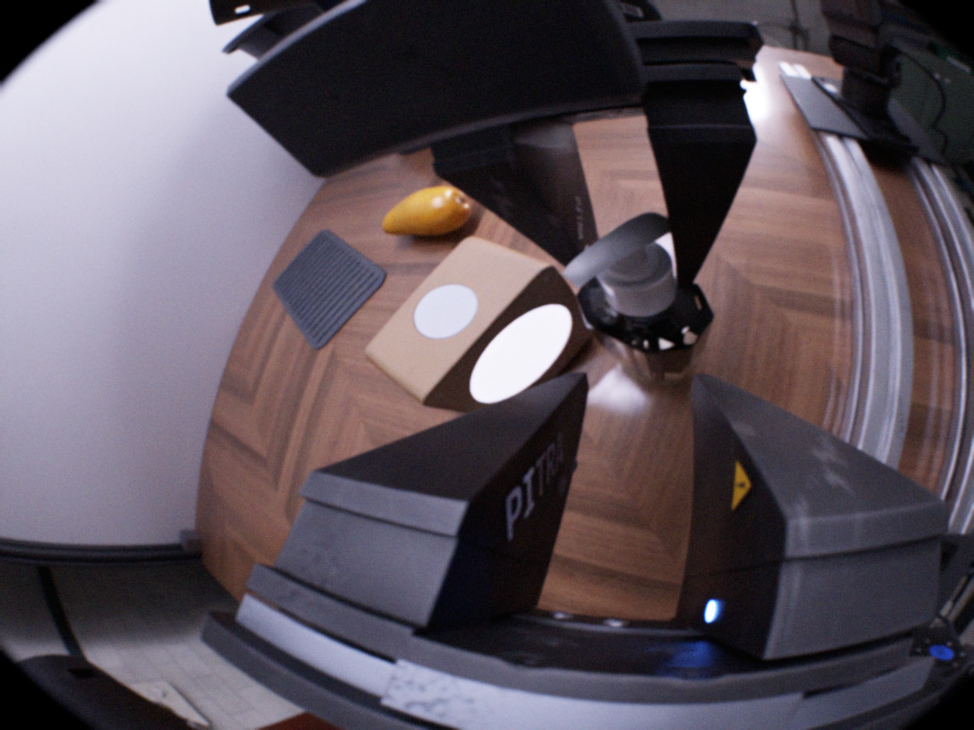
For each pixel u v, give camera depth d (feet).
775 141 0.875
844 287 0.720
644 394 0.896
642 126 1.121
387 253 1.436
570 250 0.420
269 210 1.743
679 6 2.160
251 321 1.787
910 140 0.462
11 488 0.576
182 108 0.943
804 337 0.752
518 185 0.304
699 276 0.910
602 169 1.134
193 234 1.406
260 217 1.713
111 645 0.784
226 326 1.753
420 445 0.196
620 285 0.411
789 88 0.727
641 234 0.354
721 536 0.168
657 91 0.181
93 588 1.315
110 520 1.130
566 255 0.434
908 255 0.621
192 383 1.630
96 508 1.064
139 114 0.757
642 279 0.397
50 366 0.871
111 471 1.190
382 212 1.554
